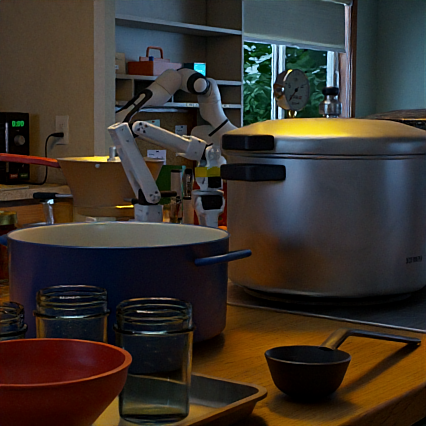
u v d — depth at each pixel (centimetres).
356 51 681.8
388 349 111.3
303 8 630.8
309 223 132.1
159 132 160.8
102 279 103.3
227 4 532.9
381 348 111.7
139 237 128.4
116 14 447.8
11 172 379.3
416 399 95.5
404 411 93.5
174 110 522.6
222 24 535.7
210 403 88.6
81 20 375.5
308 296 133.7
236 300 138.5
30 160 183.8
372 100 708.9
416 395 95.5
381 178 132.1
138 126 159.3
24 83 396.4
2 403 64.5
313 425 83.3
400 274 135.0
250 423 83.7
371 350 110.7
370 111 707.5
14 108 400.8
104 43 377.3
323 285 132.5
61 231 125.2
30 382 76.3
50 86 387.8
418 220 136.9
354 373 100.6
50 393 64.8
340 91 684.8
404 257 135.2
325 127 133.1
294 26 622.9
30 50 393.0
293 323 125.1
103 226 127.9
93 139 376.2
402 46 698.2
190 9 530.0
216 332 111.7
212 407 87.9
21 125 381.8
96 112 376.1
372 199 131.9
